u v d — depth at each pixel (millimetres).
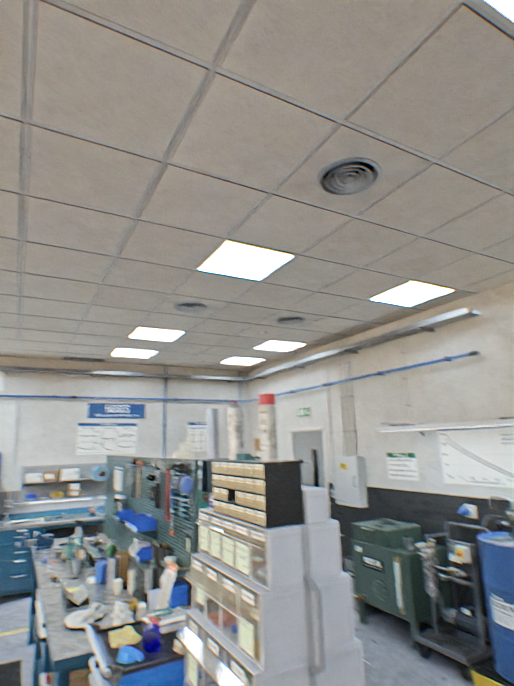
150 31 1440
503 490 3810
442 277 3733
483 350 4081
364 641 4032
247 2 1358
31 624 4202
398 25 1445
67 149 1995
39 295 3874
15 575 5390
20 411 6299
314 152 2068
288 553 1407
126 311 4404
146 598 2584
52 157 2047
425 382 4636
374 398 5283
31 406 6381
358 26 1444
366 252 3190
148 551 3027
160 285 3720
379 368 5249
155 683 1720
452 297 4274
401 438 4863
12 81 1619
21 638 4318
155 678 1725
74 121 1827
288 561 1401
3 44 1471
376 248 3128
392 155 2107
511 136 1998
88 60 1540
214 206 2511
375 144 2025
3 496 5987
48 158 2053
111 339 5530
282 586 1374
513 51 1556
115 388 7014
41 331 5055
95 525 6462
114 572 2963
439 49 1539
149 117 1816
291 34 1465
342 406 5766
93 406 6784
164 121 1841
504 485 3800
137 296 3976
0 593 5291
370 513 5189
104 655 1870
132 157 2063
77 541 4113
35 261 3170
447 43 1516
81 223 2656
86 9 1362
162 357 6747
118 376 7056
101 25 1417
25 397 6367
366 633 4197
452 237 2991
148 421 7160
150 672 1721
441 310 4530
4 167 2108
